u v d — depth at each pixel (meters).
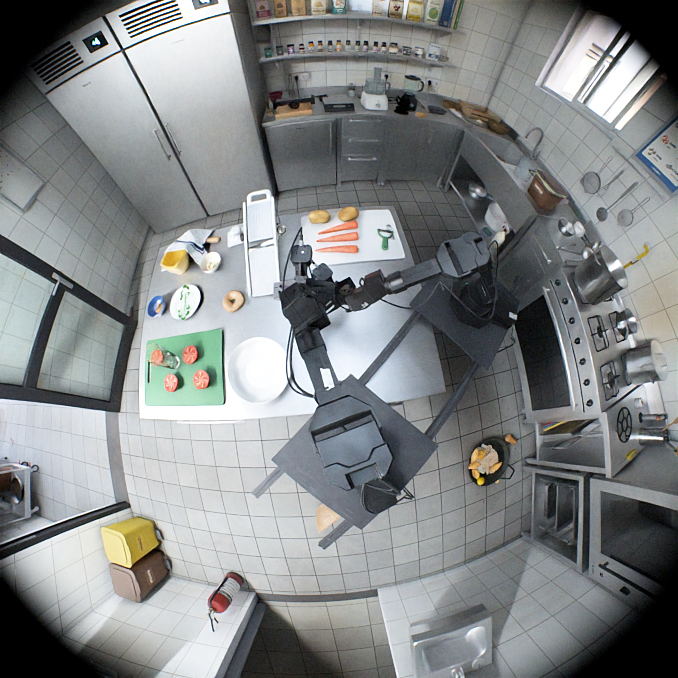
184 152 1.342
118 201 1.568
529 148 1.400
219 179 1.752
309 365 0.405
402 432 0.729
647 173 0.525
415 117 1.472
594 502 0.663
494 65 1.121
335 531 0.627
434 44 0.959
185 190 1.730
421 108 1.577
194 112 1.036
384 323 0.878
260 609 0.991
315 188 2.297
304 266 0.561
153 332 0.864
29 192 0.609
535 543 1.028
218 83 0.886
